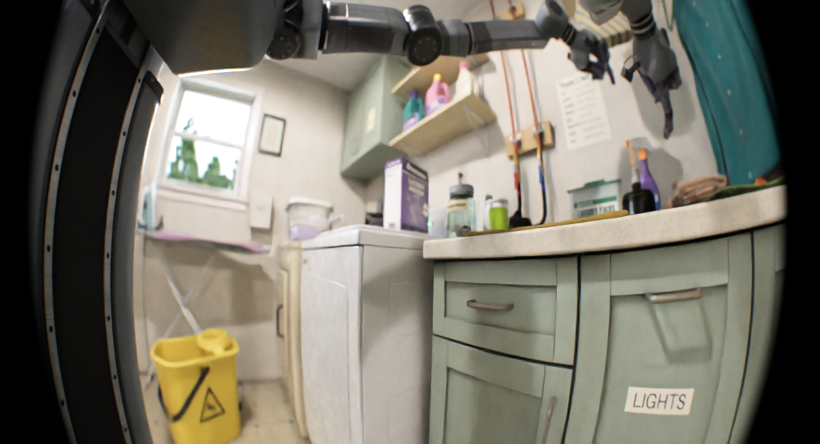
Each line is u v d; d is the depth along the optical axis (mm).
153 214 822
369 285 518
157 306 895
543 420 303
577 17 501
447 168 1365
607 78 621
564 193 794
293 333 993
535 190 907
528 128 911
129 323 124
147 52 124
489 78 1142
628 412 187
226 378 782
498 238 413
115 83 83
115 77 81
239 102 1510
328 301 653
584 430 237
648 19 171
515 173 907
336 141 2037
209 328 1172
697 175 318
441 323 539
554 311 334
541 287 360
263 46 218
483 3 1169
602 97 646
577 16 499
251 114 1552
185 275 1090
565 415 272
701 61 202
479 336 448
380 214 1104
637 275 216
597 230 264
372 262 529
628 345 215
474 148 1208
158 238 749
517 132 958
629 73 254
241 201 1420
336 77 1919
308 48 404
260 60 224
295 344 990
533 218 907
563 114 799
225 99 1421
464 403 460
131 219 141
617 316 240
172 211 1048
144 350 752
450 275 533
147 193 770
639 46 217
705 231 113
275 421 1014
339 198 2020
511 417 362
